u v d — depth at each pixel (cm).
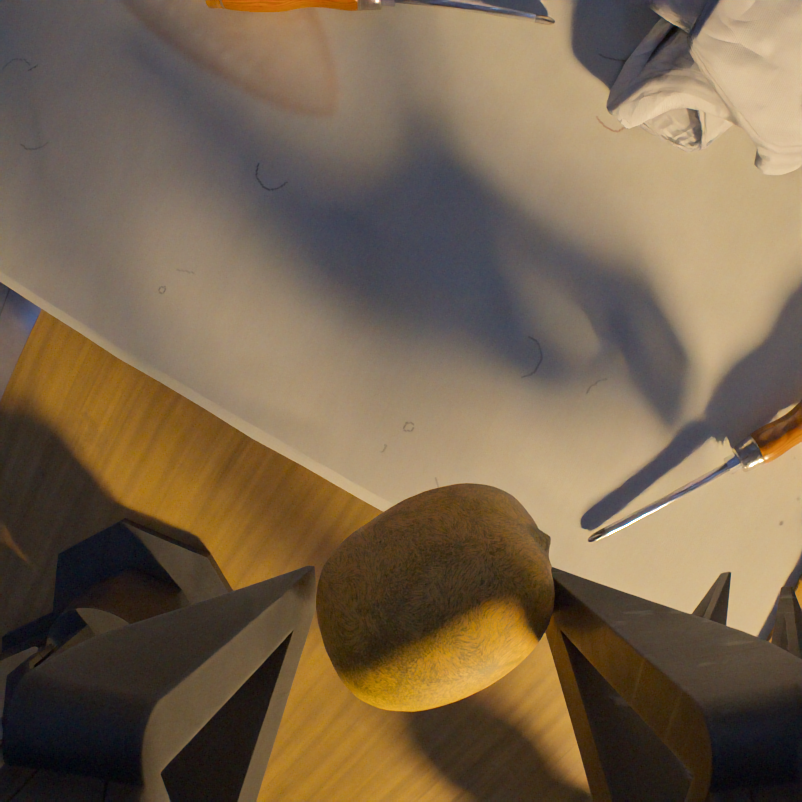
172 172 39.9
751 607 39.5
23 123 40.6
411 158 38.1
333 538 51.1
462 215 38.3
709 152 35.8
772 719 6.2
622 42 35.4
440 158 37.9
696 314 37.4
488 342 39.2
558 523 40.3
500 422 39.8
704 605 33.5
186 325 41.2
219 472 51.4
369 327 39.9
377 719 53.2
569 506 40.1
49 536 54.6
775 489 38.3
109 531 52.6
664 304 37.6
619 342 38.2
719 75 26.6
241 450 50.9
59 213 41.2
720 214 36.3
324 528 51.1
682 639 8.6
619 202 37.0
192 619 9.9
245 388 41.4
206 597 52.3
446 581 11.0
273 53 38.0
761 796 5.9
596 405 39.0
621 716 10.3
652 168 36.4
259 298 40.3
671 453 38.8
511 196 37.8
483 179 37.8
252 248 40.0
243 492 51.4
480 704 51.9
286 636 12.0
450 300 39.1
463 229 38.4
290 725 54.4
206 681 8.2
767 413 37.7
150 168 40.0
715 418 38.1
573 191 37.2
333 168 38.7
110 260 41.2
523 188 37.6
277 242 39.7
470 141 37.5
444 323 39.3
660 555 39.8
